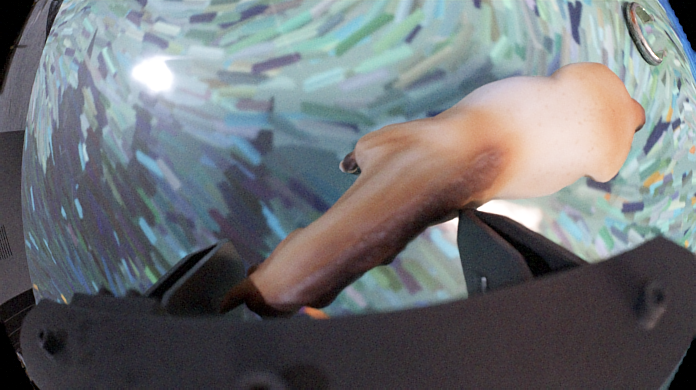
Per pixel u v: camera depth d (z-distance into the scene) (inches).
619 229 8.08
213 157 9.10
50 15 31.12
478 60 8.02
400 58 8.24
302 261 2.99
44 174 10.24
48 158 10.08
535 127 3.63
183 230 9.51
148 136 9.25
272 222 9.15
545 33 7.63
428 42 8.10
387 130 4.54
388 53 8.25
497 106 3.89
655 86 7.12
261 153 8.93
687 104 6.72
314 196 8.94
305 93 8.61
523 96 3.77
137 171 9.46
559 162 3.72
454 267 8.81
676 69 6.60
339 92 8.52
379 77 8.37
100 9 8.89
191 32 8.68
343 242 2.98
